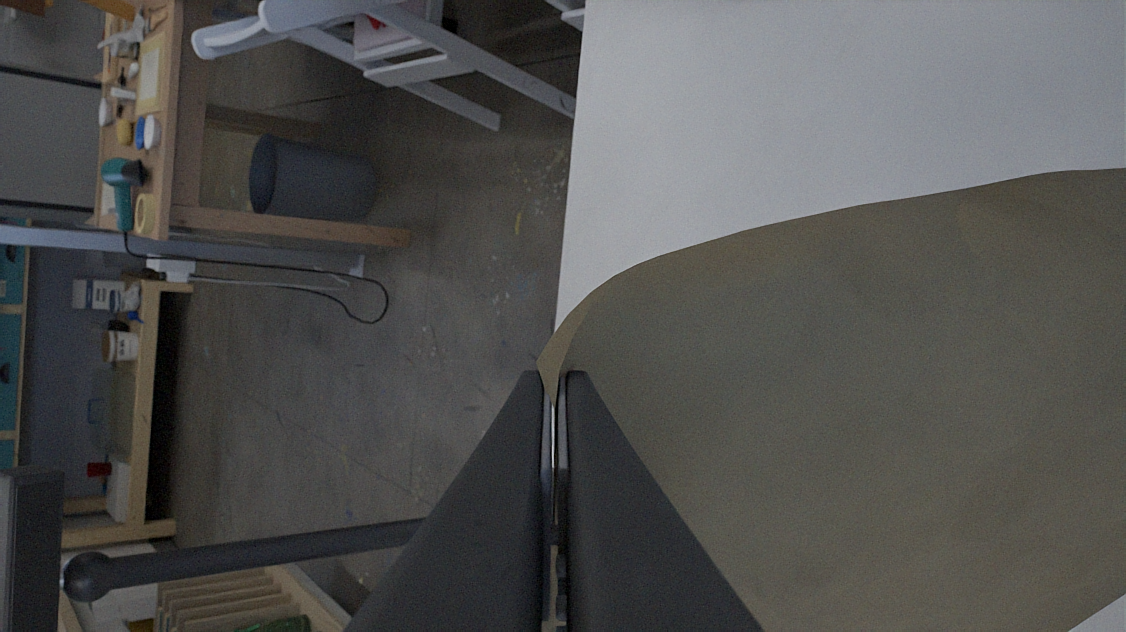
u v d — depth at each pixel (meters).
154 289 4.377
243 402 3.828
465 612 0.075
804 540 0.177
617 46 0.668
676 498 0.158
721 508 0.163
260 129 3.171
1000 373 0.170
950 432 0.171
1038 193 0.187
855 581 0.194
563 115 2.099
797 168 0.533
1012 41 0.434
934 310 0.163
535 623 0.080
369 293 2.890
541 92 1.929
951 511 0.184
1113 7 0.399
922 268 0.164
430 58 1.826
